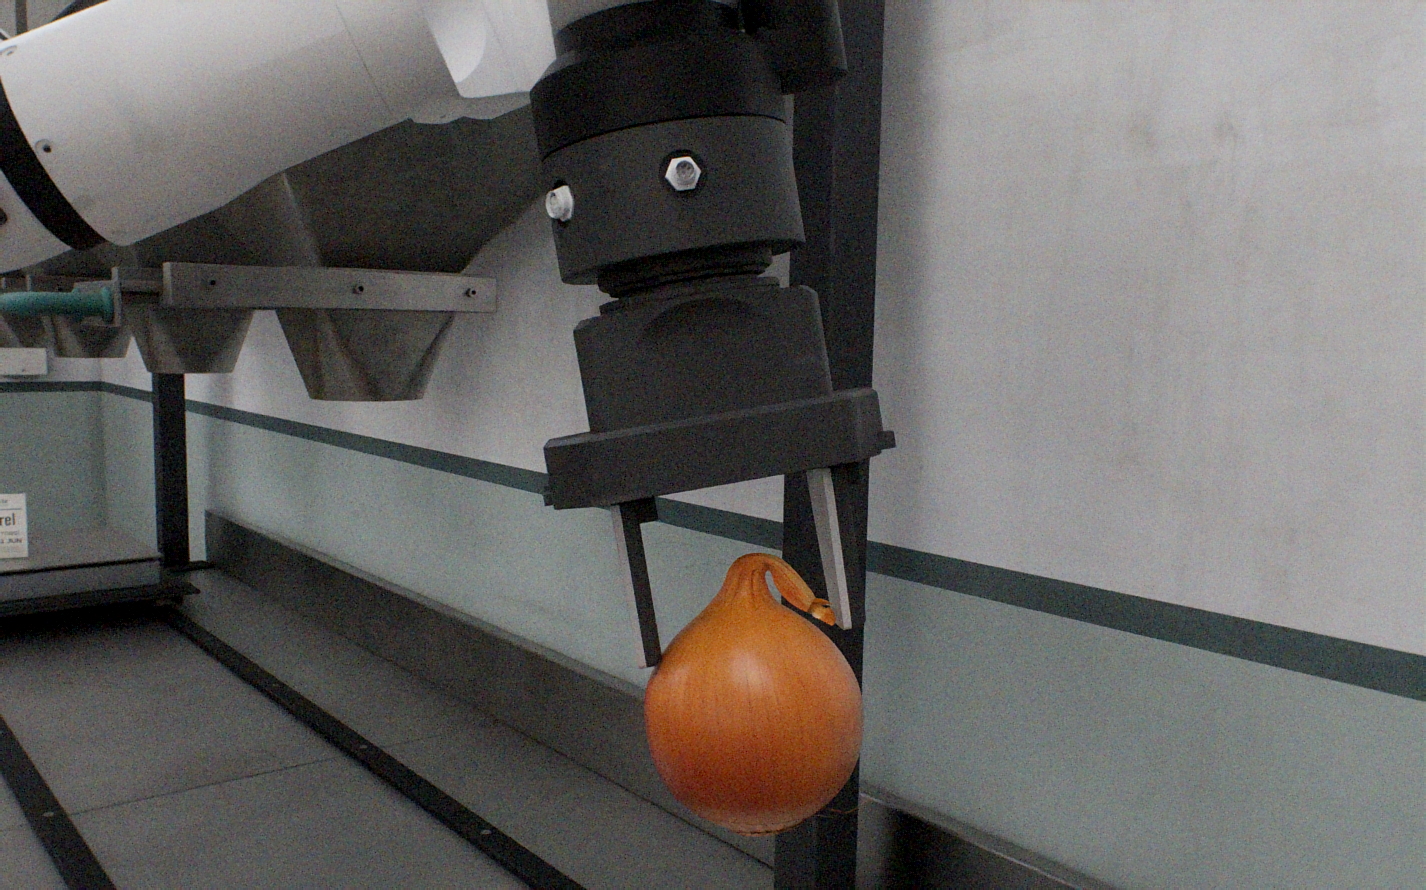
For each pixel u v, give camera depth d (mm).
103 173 379
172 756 1118
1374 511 583
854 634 769
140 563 1618
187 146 384
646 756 1033
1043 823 743
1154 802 683
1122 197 679
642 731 1036
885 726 843
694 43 385
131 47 374
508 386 1228
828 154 722
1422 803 573
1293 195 605
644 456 404
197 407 2056
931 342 792
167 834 950
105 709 1246
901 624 826
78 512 2585
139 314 1000
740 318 408
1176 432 661
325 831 962
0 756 1087
